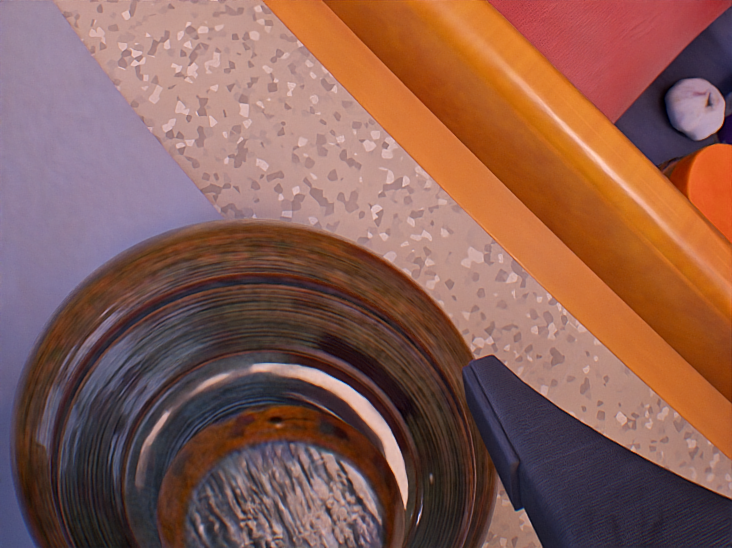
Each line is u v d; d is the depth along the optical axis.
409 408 0.077
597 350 0.143
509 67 0.140
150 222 0.131
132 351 0.072
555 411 0.065
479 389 0.072
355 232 0.144
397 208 0.150
